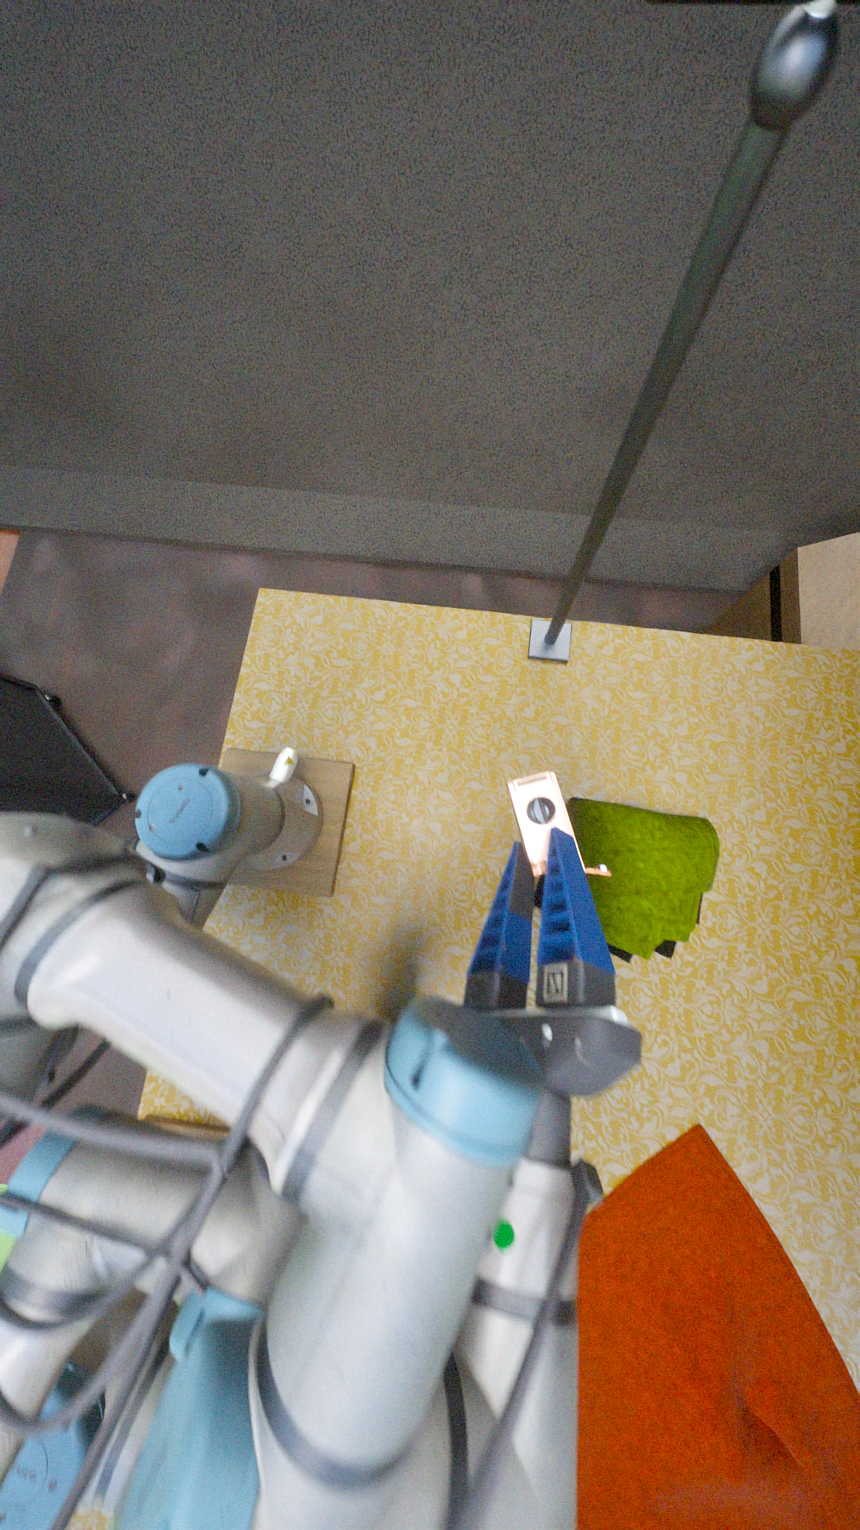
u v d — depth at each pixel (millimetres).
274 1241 248
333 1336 134
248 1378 142
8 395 1397
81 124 1065
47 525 1617
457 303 1186
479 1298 186
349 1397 130
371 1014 184
